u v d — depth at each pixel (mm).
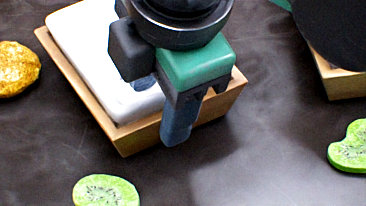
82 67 553
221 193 539
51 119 591
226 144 568
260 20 657
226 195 538
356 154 550
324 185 540
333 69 564
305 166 552
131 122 537
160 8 442
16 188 549
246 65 622
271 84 607
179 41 447
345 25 335
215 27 447
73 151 569
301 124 578
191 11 437
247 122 582
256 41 640
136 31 470
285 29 649
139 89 565
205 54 462
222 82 481
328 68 562
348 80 565
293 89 602
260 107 591
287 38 641
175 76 457
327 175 546
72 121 589
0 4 685
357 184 540
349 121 578
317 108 588
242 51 633
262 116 585
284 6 372
